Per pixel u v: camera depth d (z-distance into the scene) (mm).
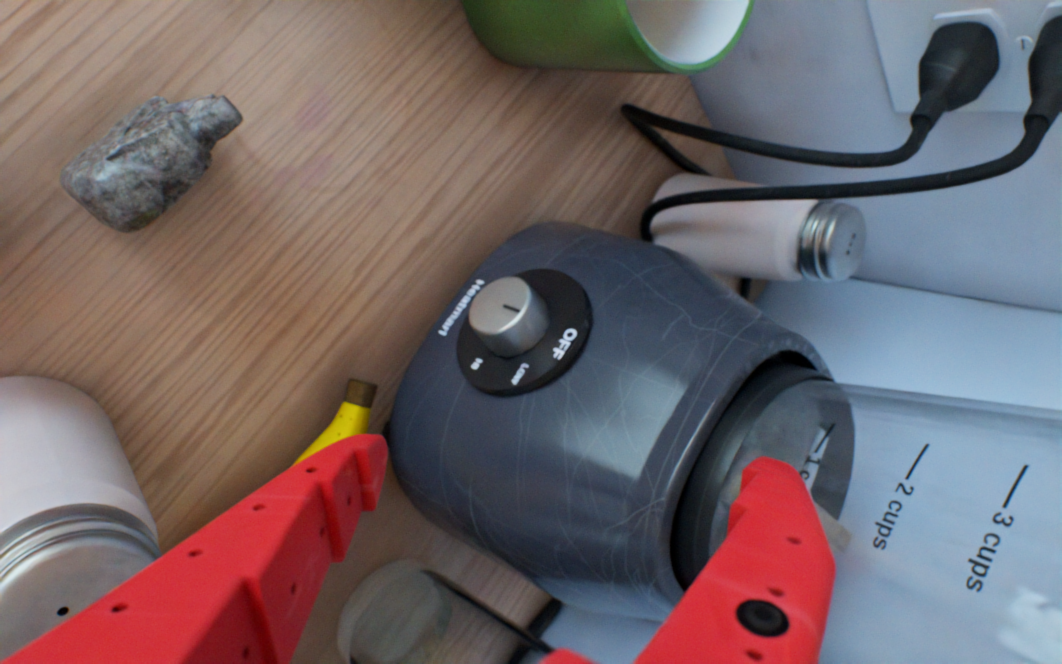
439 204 330
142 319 261
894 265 447
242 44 263
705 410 256
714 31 294
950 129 345
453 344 315
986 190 361
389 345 329
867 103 362
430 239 331
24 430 202
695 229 392
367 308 318
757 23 362
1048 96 256
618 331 282
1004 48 289
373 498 114
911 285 453
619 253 309
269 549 87
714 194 334
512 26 296
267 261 286
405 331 333
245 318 285
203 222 268
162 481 278
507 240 345
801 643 73
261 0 264
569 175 376
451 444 295
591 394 272
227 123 221
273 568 86
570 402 273
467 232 343
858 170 402
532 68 332
